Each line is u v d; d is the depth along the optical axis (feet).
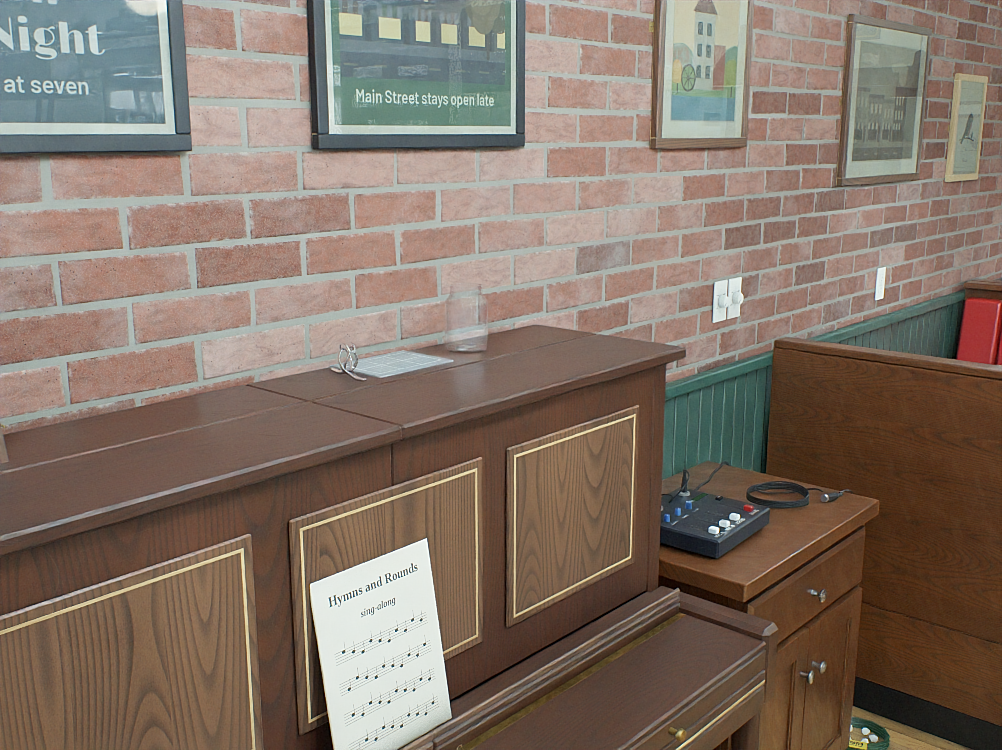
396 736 5.087
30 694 3.796
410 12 6.336
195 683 4.334
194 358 5.636
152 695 4.186
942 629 9.771
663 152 8.685
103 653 3.993
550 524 6.023
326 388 5.641
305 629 4.739
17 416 4.972
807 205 10.800
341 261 6.293
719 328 9.831
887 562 10.018
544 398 5.711
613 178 8.234
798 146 10.455
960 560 9.548
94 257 5.138
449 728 5.245
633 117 8.304
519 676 5.782
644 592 7.000
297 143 5.929
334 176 6.154
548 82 7.473
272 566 4.569
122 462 4.373
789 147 10.316
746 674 6.253
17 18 4.640
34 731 3.830
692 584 7.352
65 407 5.144
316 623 4.744
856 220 11.769
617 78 8.076
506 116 7.114
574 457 6.100
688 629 6.551
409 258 6.708
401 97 6.385
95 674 3.981
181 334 5.554
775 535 7.940
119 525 3.983
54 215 4.950
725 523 7.643
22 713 3.784
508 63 7.049
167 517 4.136
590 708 5.651
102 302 5.205
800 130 10.438
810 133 10.599
